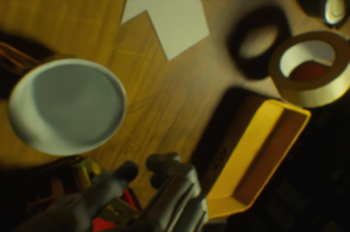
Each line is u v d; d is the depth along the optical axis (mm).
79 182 278
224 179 525
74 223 120
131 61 273
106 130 218
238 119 414
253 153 532
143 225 101
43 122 210
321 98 340
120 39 253
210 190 434
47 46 221
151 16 256
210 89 362
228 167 506
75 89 243
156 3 252
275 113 492
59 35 221
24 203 296
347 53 318
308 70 442
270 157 543
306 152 1853
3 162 255
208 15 294
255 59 380
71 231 115
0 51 151
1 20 194
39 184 284
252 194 569
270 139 541
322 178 1832
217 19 304
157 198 118
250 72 390
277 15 355
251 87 412
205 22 295
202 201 146
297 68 457
